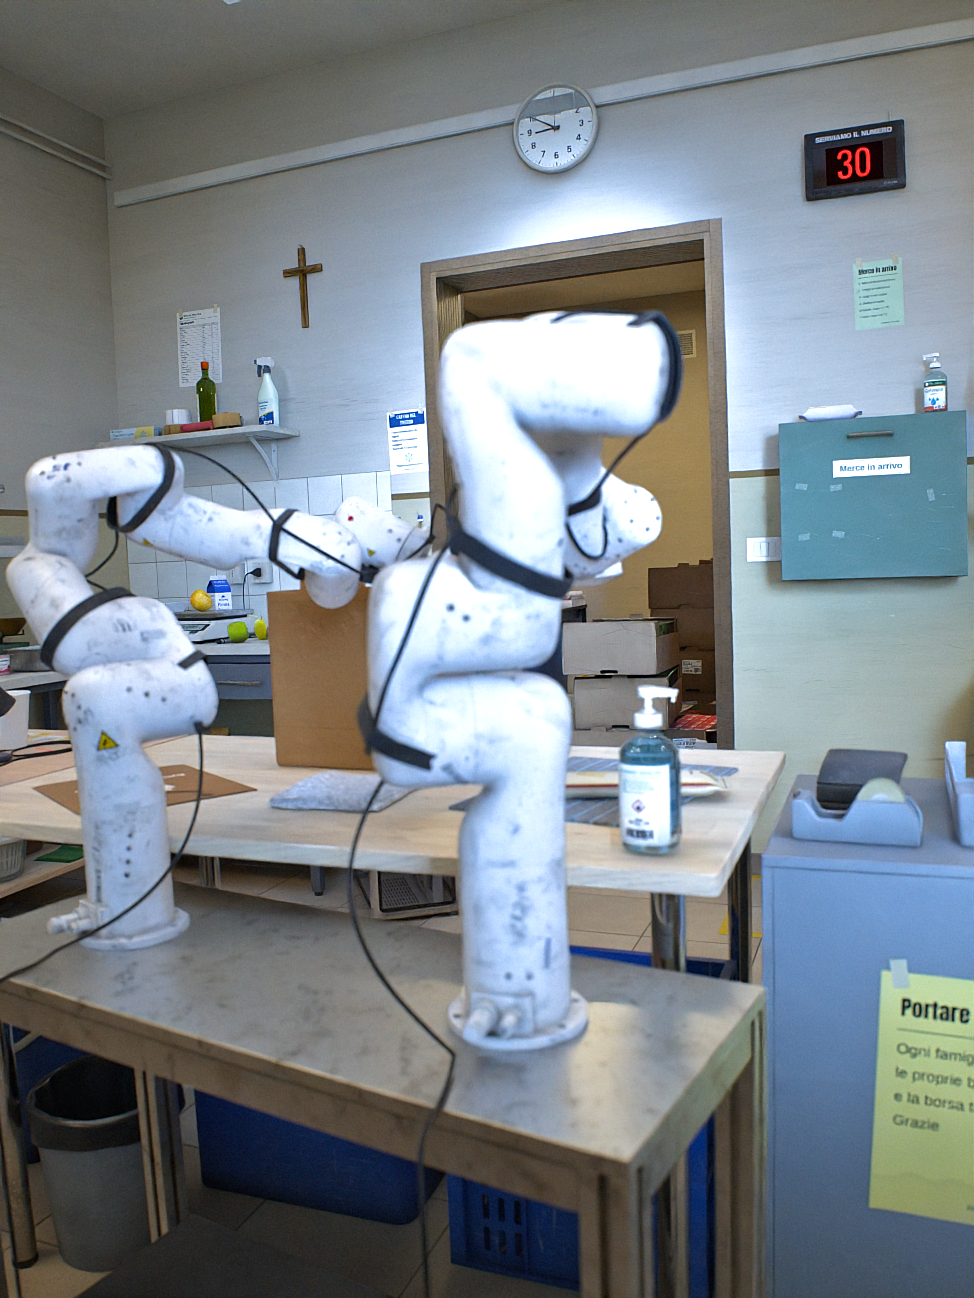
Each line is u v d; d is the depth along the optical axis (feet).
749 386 11.070
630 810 3.812
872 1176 3.932
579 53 11.374
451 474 12.646
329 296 12.785
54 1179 5.204
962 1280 3.845
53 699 12.600
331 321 12.808
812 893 3.922
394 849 4.039
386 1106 2.653
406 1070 2.764
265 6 11.169
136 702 3.753
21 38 11.503
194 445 13.545
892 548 10.124
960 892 3.726
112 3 10.907
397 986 3.330
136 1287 3.947
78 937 3.637
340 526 4.426
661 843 3.780
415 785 2.872
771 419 11.020
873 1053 3.893
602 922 10.227
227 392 13.454
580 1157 2.362
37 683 10.568
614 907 10.654
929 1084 3.824
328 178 12.638
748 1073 3.123
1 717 6.657
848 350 10.670
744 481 11.186
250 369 13.295
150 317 13.787
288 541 4.338
